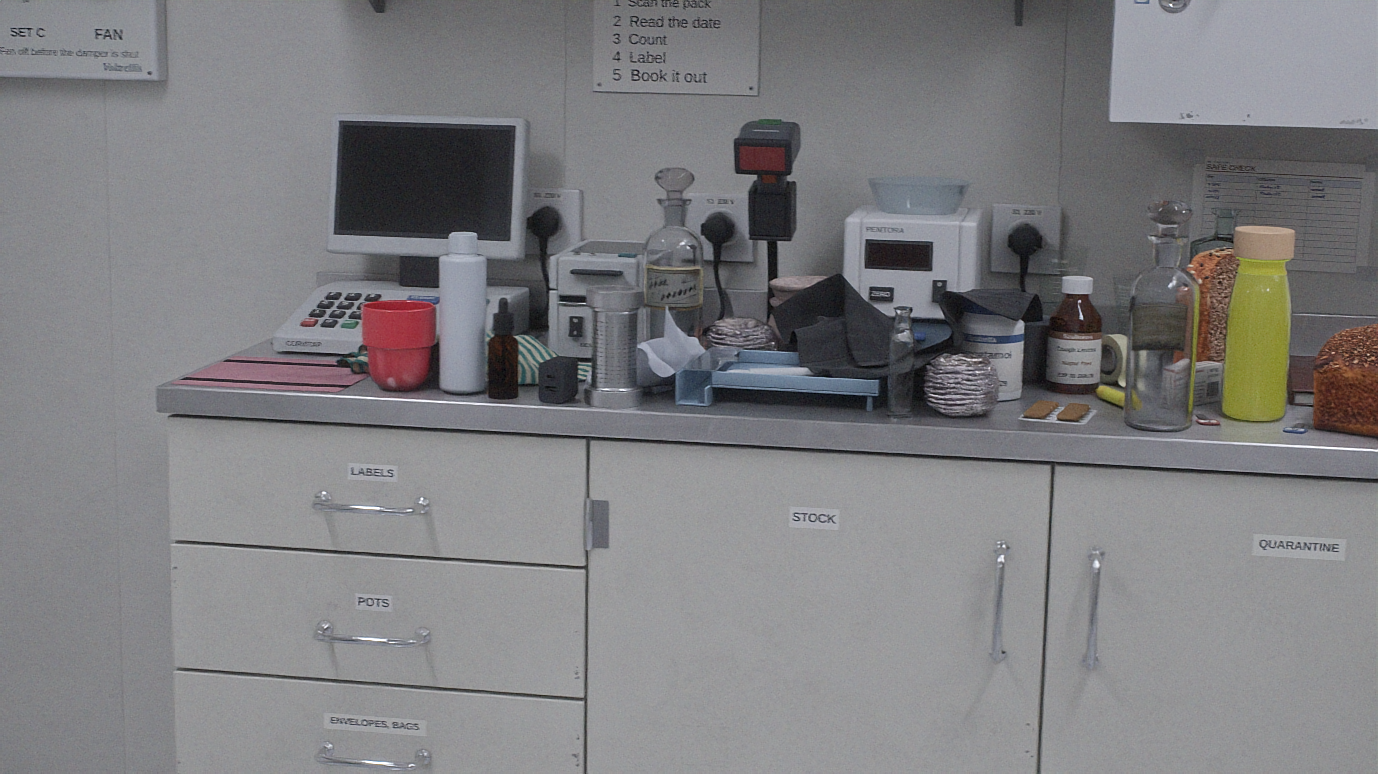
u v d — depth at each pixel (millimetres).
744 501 2271
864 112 2696
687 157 2745
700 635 2305
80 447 2962
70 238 2912
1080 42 2635
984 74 2662
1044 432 2193
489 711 2363
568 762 2357
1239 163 2624
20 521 2998
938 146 2687
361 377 2421
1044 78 2650
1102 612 2225
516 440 2304
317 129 2825
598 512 2301
